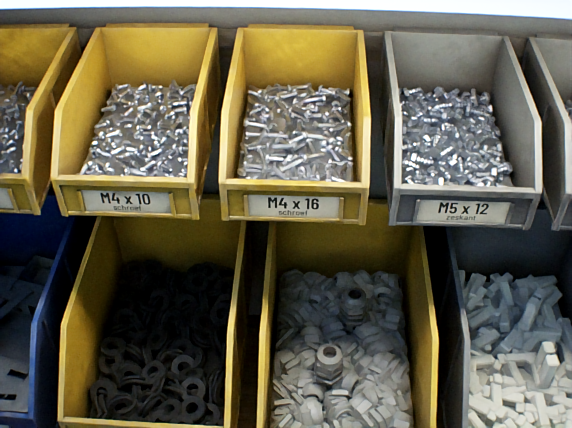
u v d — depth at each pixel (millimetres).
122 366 662
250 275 778
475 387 638
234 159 537
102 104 594
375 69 608
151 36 584
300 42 581
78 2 348
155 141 531
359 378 655
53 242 758
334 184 484
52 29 582
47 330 618
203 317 704
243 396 787
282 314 713
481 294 722
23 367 657
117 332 691
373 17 575
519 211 493
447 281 657
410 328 699
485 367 665
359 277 739
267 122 573
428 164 530
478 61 584
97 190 499
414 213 497
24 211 517
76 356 616
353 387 650
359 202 495
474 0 336
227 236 738
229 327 586
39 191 522
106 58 600
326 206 499
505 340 676
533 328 684
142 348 671
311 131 564
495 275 745
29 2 349
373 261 753
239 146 569
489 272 757
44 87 517
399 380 650
